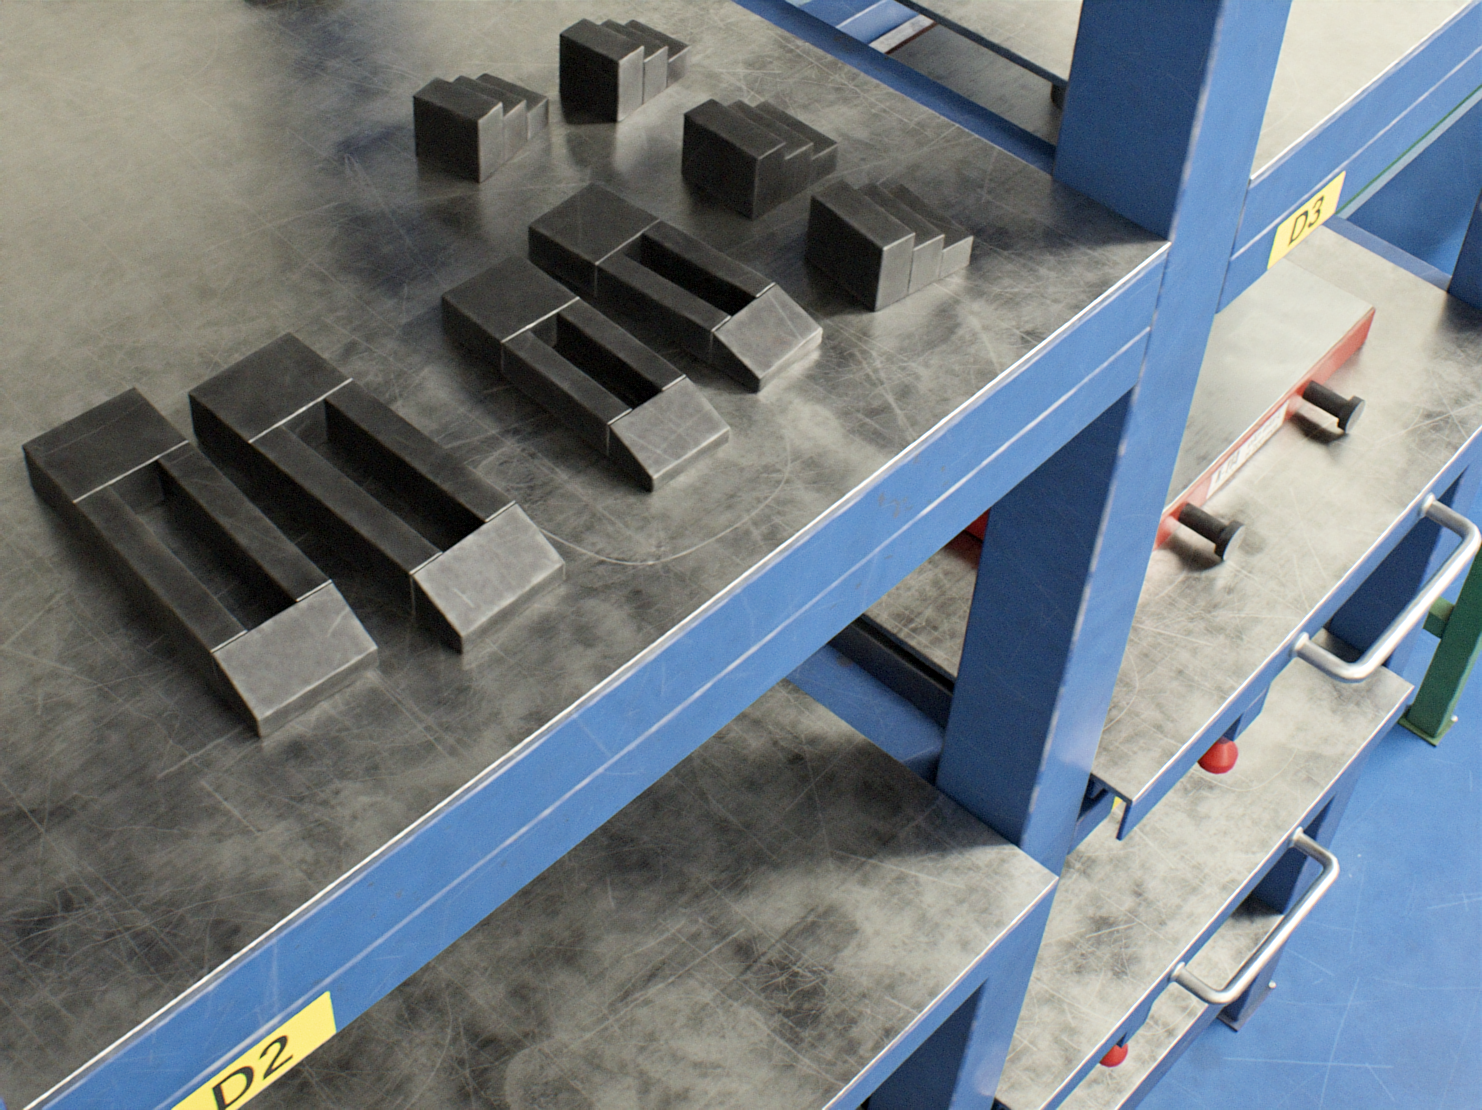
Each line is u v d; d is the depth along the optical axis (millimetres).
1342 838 2146
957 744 1051
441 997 961
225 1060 558
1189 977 1404
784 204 811
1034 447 795
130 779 580
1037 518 932
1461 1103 1893
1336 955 2028
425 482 659
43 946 534
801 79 879
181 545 653
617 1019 958
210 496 644
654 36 874
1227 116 789
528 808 622
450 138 806
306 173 810
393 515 643
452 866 603
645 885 1019
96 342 726
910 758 1122
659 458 685
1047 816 1059
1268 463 1283
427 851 588
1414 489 1269
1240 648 1162
